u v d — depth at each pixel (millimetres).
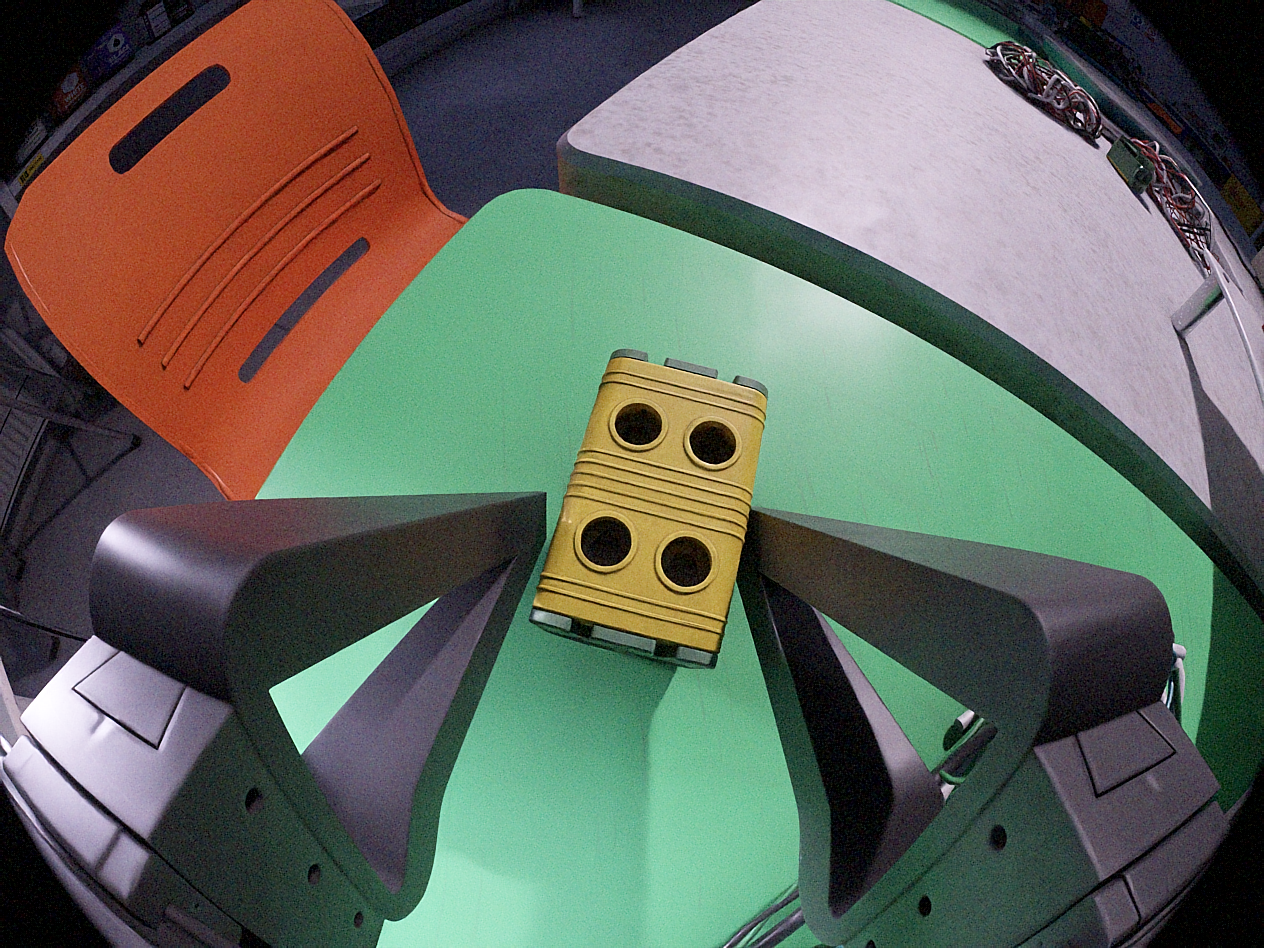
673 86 212
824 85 229
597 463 85
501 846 97
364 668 111
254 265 383
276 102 307
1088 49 745
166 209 269
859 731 58
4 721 86
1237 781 78
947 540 53
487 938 86
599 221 166
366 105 379
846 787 52
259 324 419
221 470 413
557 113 1392
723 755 107
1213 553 147
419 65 1609
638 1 1982
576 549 80
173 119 822
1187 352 180
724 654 116
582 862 96
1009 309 165
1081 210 217
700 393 90
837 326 153
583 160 185
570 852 97
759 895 93
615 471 84
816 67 240
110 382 268
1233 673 104
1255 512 140
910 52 290
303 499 51
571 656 115
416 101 1457
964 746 89
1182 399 162
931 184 195
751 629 85
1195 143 1830
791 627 74
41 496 831
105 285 239
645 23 1805
